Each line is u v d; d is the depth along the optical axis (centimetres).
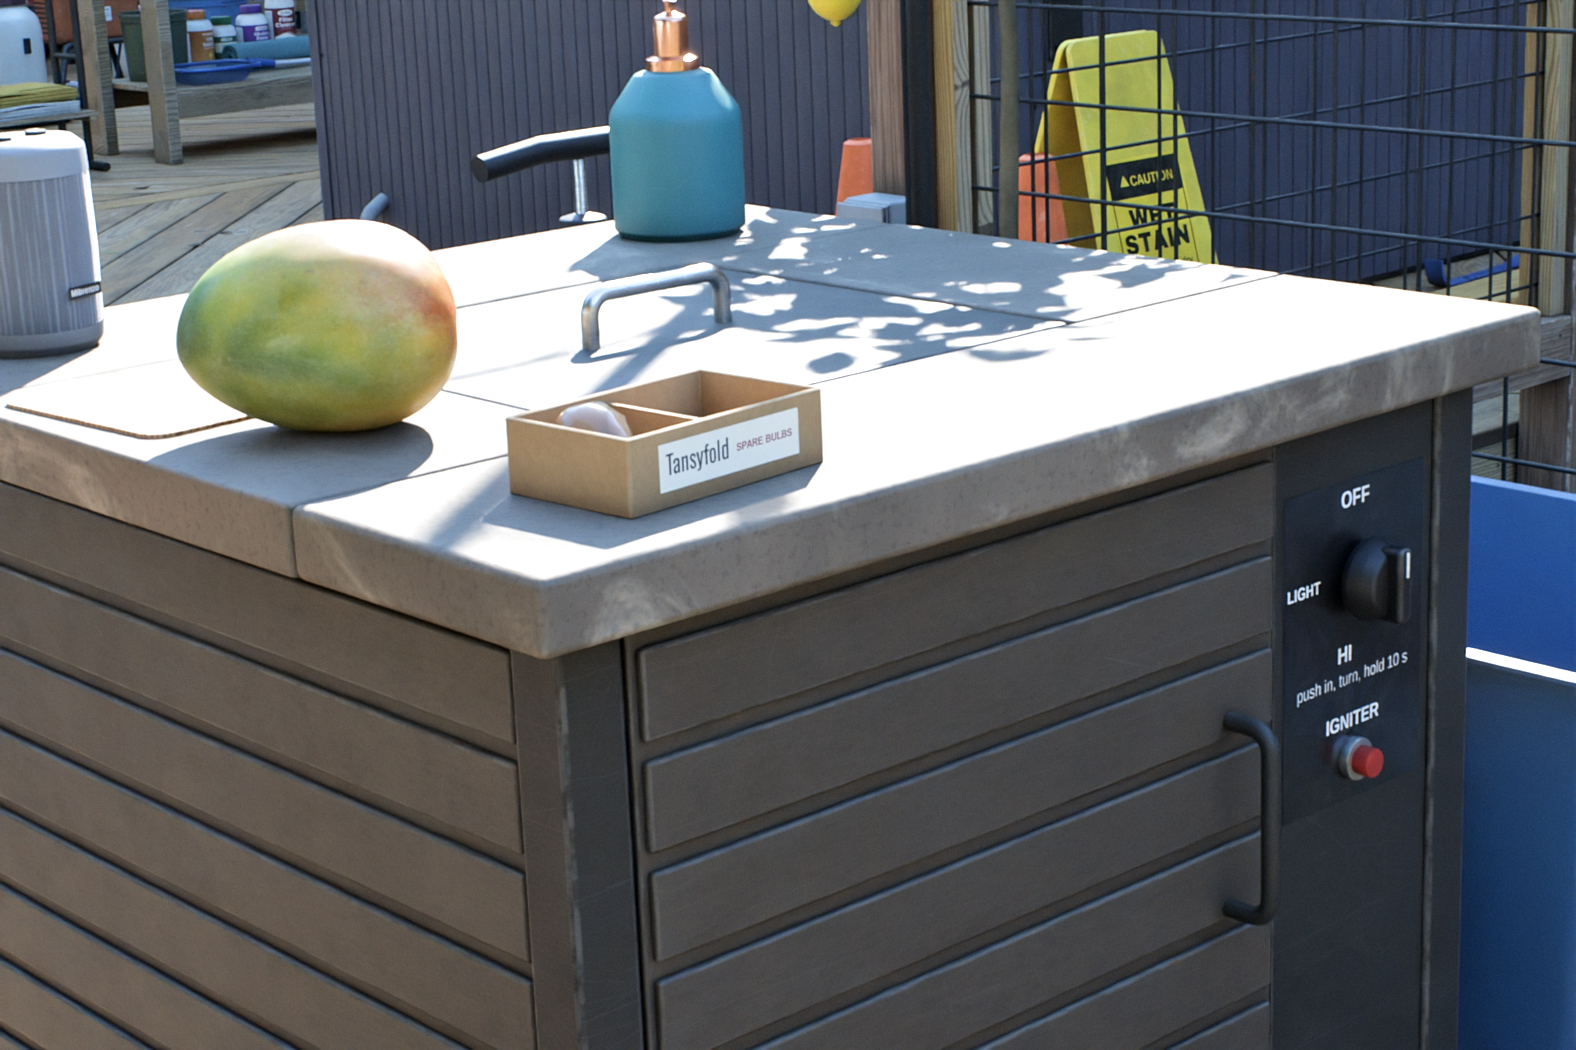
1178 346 170.2
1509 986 202.2
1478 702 197.7
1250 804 169.7
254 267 151.9
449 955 144.9
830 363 169.9
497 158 278.2
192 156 777.2
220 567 154.6
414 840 145.2
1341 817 177.7
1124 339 172.8
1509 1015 202.8
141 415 161.7
